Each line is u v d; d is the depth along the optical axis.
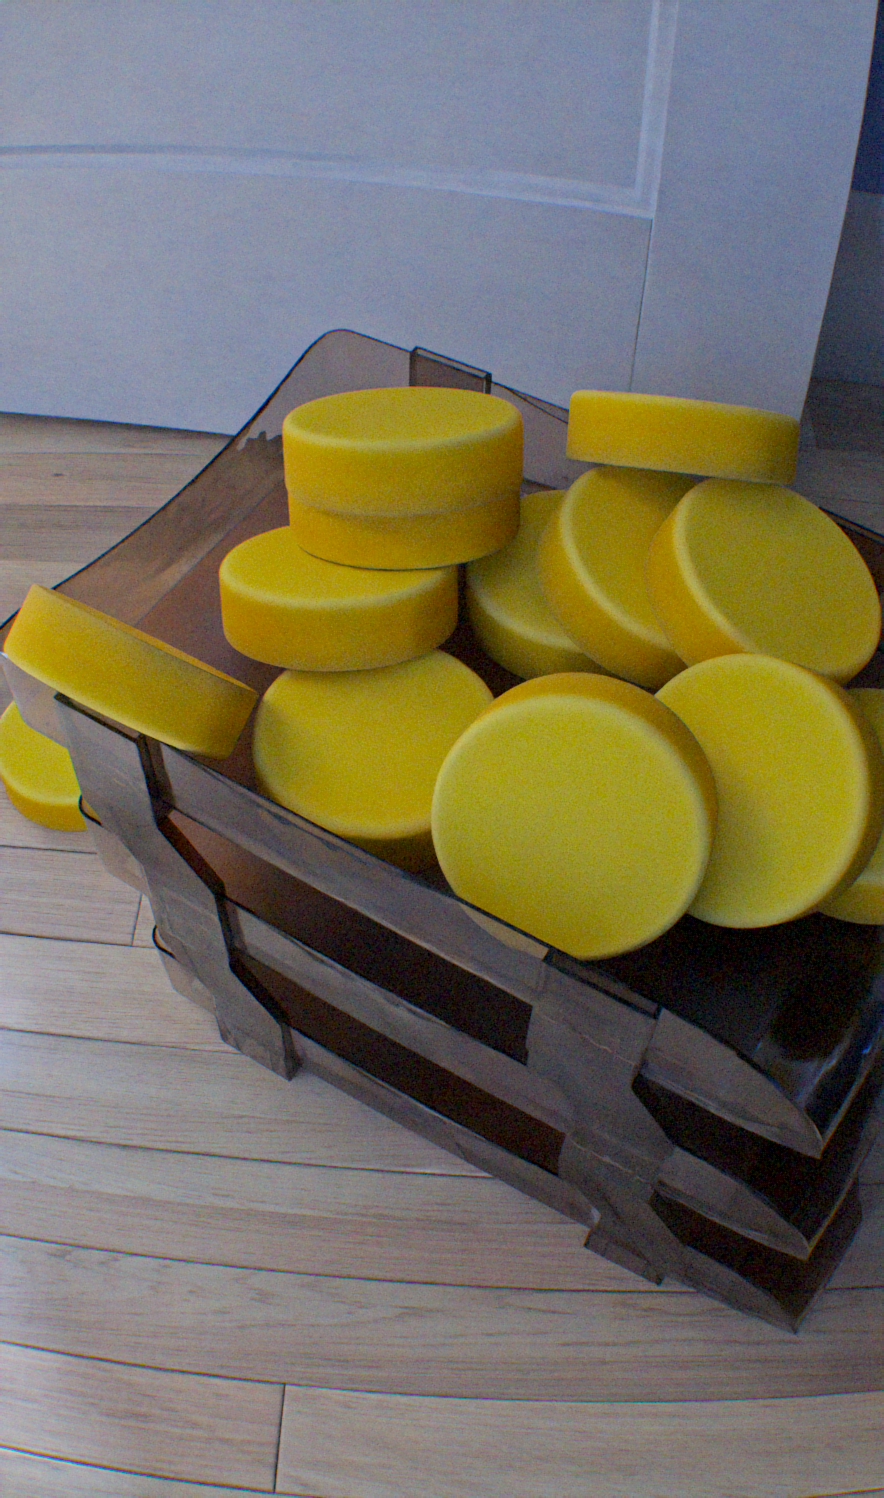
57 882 0.745
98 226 0.828
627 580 0.532
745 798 0.480
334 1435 0.565
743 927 0.482
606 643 0.535
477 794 0.473
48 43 0.720
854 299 0.978
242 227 0.813
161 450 0.969
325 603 0.523
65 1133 0.654
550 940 0.483
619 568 0.534
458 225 0.783
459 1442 0.564
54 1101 0.665
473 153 0.749
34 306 0.892
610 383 0.856
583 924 0.477
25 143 0.788
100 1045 0.685
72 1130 0.656
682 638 0.517
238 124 0.759
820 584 0.529
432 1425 0.569
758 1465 0.552
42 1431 0.557
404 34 0.688
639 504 0.556
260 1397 0.576
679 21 0.635
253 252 0.827
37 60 0.731
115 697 0.475
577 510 0.542
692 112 0.683
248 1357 0.588
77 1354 0.584
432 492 0.518
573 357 0.846
